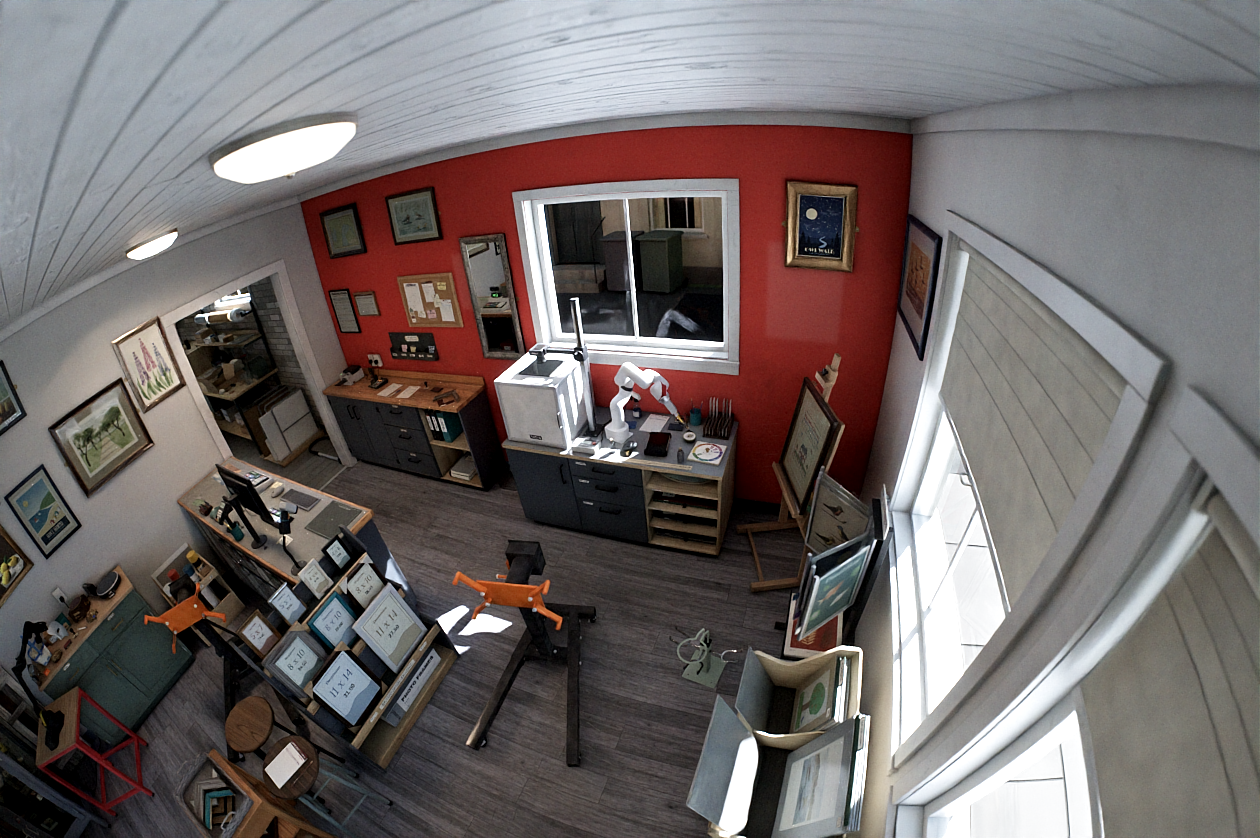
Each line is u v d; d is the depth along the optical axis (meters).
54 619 1.431
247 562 2.336
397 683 2.094
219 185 0.996
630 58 0.747
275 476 2.793
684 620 2.824
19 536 1.256
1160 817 0.234
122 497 2.107
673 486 3.008
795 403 3.017
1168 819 0.219
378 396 3.749
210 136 0.479
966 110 1.123
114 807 1.153
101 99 0.174
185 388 2.614
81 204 0.393
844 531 2.080
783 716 1.779
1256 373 0.239
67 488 1.664
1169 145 0.333
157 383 2.359
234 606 2.738
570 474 3.138
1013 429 1.033
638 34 0.566
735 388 3.099
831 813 1.105
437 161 2.806
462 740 2.157
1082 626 0.513
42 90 0.099
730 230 2.544
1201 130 0.252
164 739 1.732
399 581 2.721
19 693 0.970
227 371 4.603
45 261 0.567
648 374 2.821
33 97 0.096
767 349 2.883
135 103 0.225
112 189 0.434
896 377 2.406
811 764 1.406
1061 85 0.519
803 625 1.827
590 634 2.774
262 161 0.627
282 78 0.381
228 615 2.674
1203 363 0.331
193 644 2.452
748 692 1.669
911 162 2.033
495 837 1.702
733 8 0.444
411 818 1.736
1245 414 0.256
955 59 0.558
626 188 2.583
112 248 1.110
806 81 1.042
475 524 3.666
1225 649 0.251
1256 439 0.237
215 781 1.146
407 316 3.631
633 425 3.231
